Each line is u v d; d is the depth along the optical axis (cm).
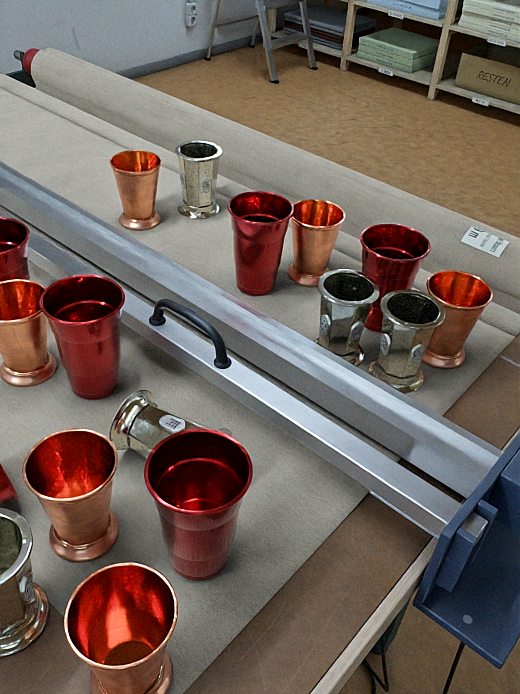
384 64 433.5
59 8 358.9
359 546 66.5
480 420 80.9
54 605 59.9
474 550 65.4
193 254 104.8
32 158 126.8
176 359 85.4
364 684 144.1
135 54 411.0
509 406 83.0
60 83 165.6
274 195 94.1
